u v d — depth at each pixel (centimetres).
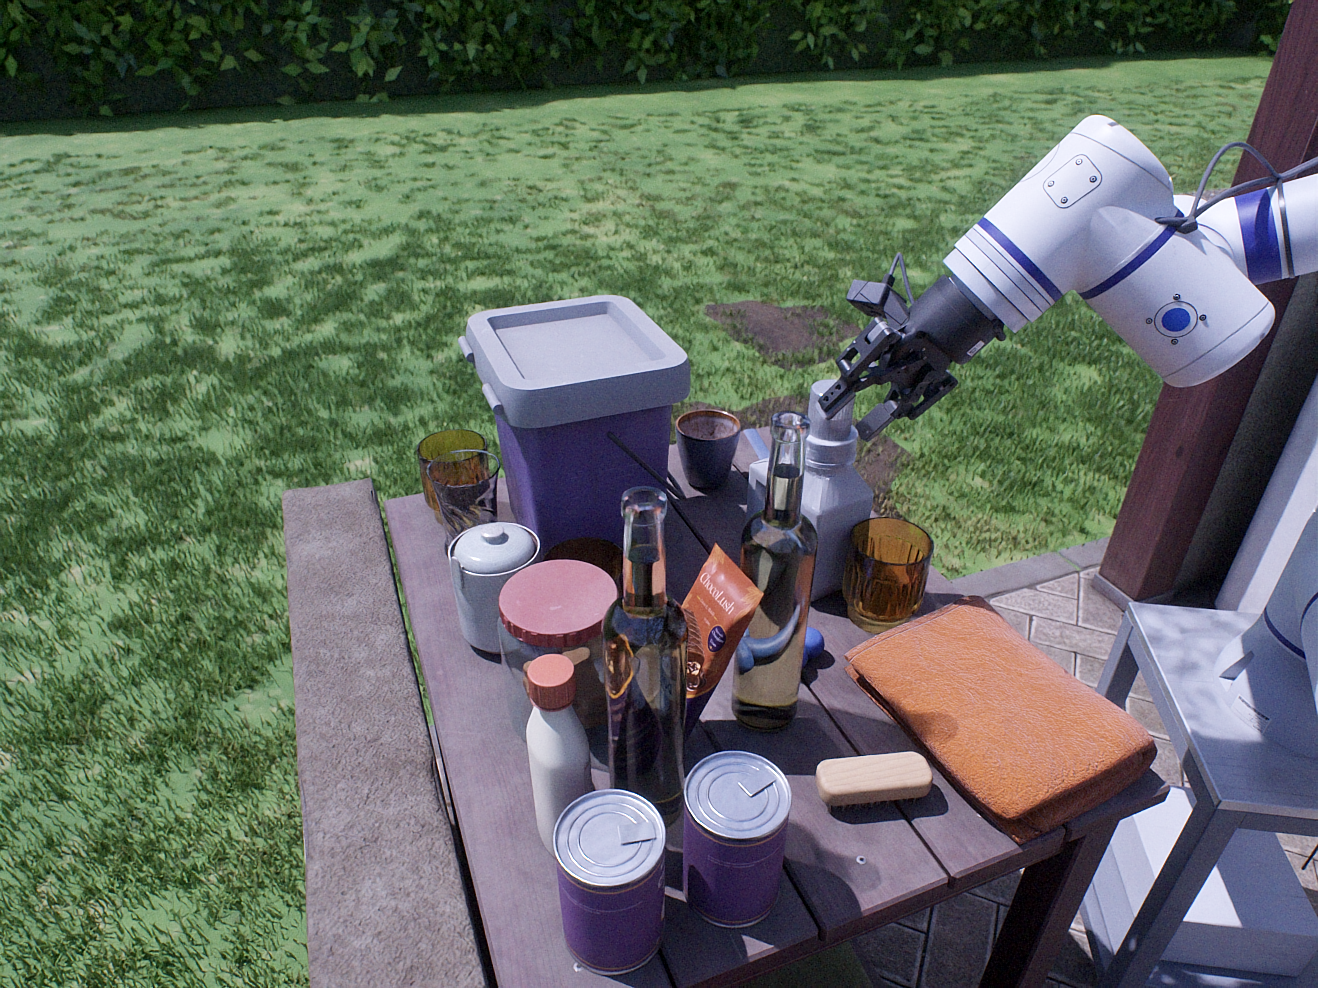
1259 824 95.6
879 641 83.6
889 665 81.1
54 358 333.4
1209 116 795.5
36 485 255.4
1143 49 1232.4
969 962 135.0
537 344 93.9
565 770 62.1
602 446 89.4
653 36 956.7
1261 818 95.1
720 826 58.8
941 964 134.7
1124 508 200.7
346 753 76.4
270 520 236.7
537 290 394.7
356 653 87.3
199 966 134.1
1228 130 731.7
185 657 192.9
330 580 97.1
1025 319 76.7
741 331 357.1
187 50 789.7
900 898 65.7
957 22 1097.6
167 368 321.6
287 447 273.4
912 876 67.1
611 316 100.5
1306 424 173.1
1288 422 193.5
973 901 143.8
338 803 71.9
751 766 63.1
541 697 60.0
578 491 91.5
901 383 83.2
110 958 133.4
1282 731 100.0
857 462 264.7
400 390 309.1
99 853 149.1
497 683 84.9
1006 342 340.8
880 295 84.6
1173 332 72.2
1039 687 78.4
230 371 322.2
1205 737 101.8
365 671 85.2
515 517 107.4
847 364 79.9
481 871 67.5
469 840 69.9
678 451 113.6
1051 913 83.7
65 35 755.1
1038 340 343.2
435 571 100.0
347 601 94.2
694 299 385.4
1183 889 103.0
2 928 139.7
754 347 343.3
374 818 70.7
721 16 982.0
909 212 505.4
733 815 59.6
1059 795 69.2
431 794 72.8
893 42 1097.9
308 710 80.7
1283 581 100.1
